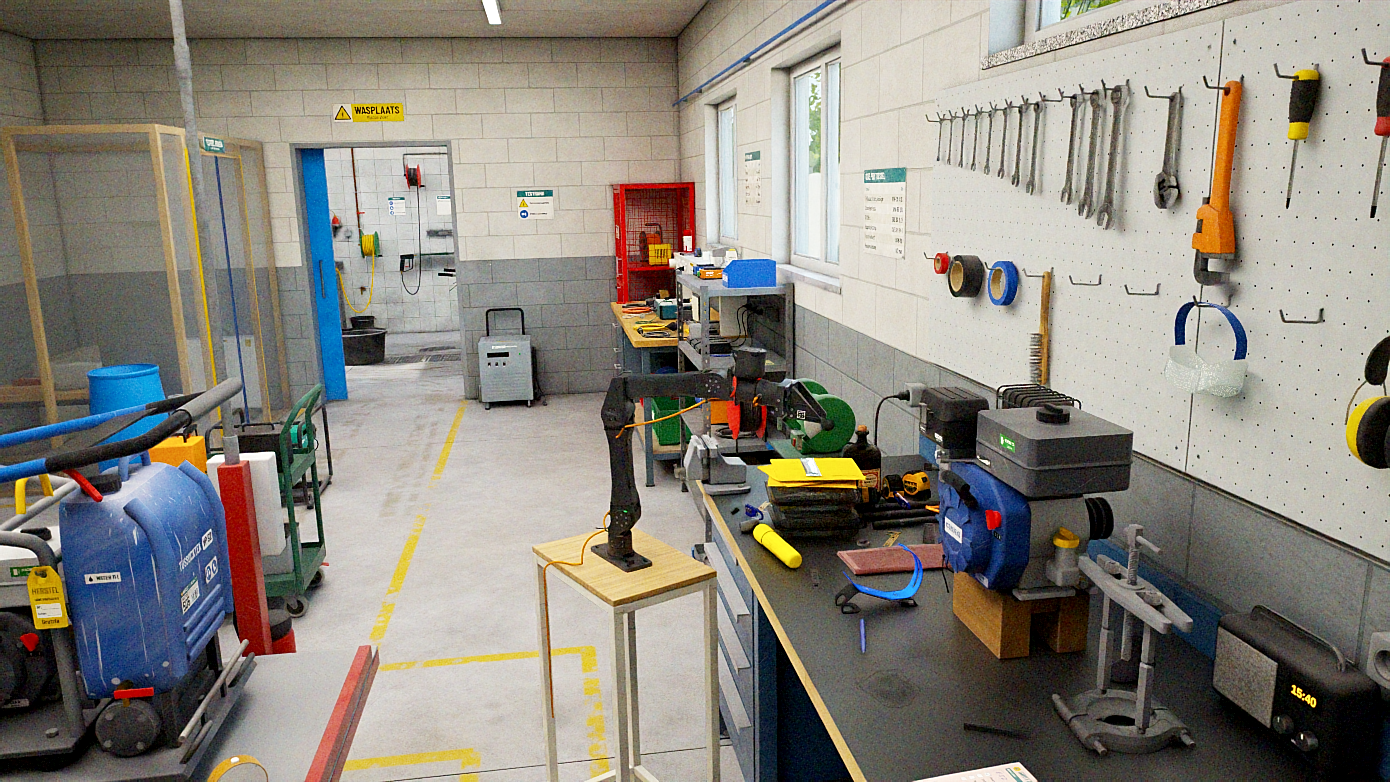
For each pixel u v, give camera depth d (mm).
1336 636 1479
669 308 6396
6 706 1861
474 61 7835
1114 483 1578
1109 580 1502
